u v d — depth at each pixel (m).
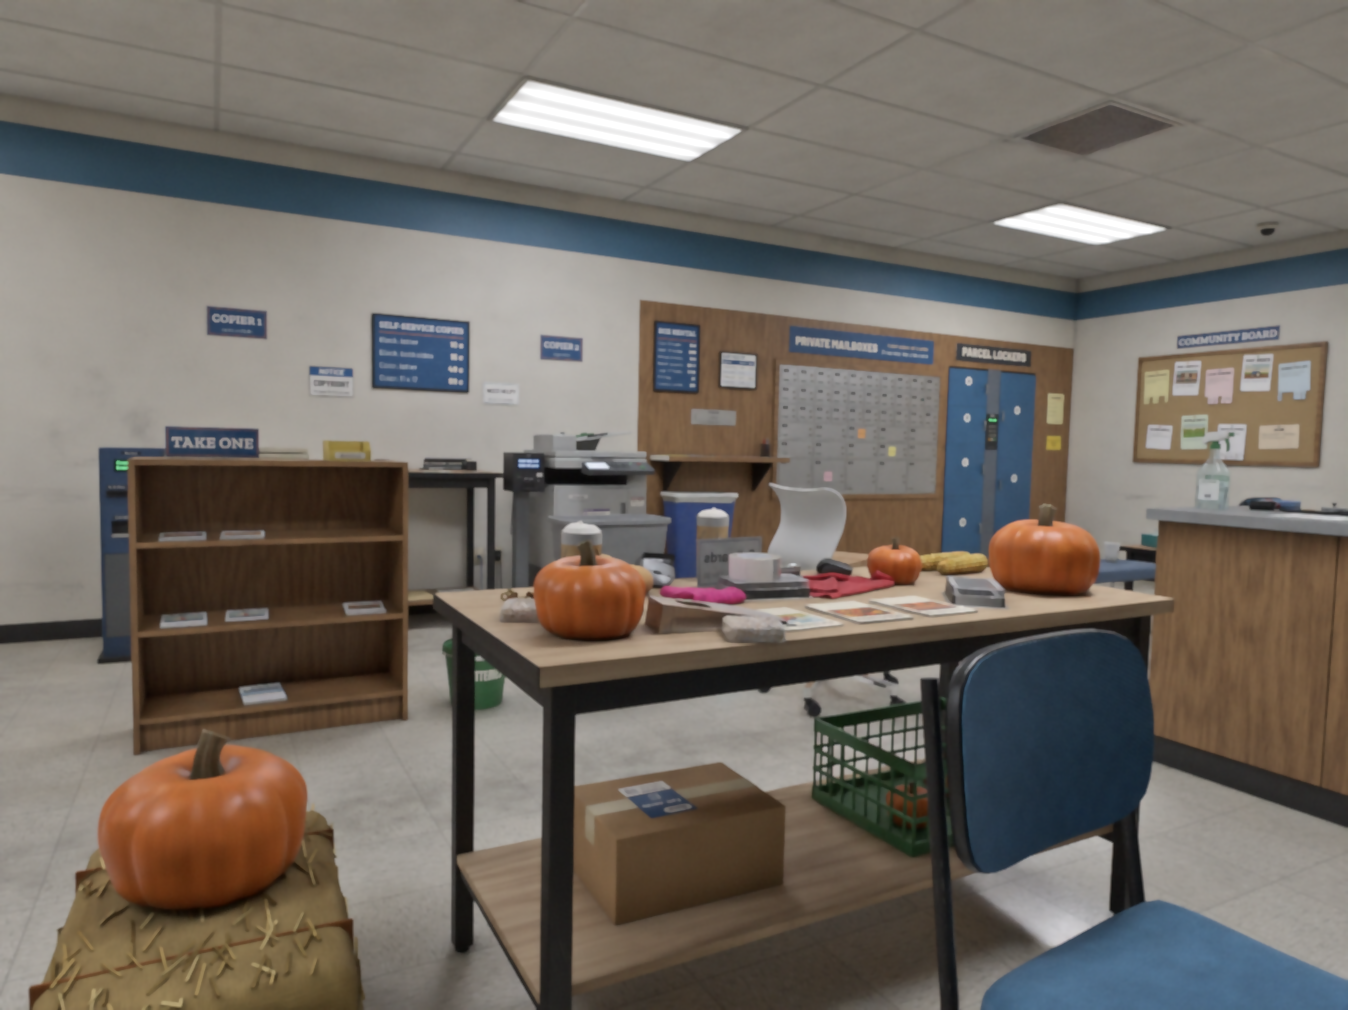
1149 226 6.184
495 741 3.114
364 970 1.750
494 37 3.549
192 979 1.168
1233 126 4.326
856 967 1.796
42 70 3.967
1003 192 5.495
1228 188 5.315
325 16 3.404
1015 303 7.746
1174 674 2.974
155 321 4.621
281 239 4.884
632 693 1.344
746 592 1.793
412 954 1.808
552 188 5.619
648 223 5.966
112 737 3.069
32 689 3.625
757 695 3.768
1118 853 1.994
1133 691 1.228
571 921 1.310
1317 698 2.589
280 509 3.349
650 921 1.554
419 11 3.348
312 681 3.408
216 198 4.717
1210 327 7.048
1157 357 7.420
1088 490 8.048
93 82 4.089
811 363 6.697
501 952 1.822
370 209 5.098
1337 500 6.268
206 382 4.754
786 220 6.270
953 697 1.019
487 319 5.476
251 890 1.356
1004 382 7.731
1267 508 3.015
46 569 4.466
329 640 3.468
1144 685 1.238
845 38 3.492
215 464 2.958
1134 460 7.616
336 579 3.465
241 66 3.878
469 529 5.429
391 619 3.511
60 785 2.639
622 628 1.396
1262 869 2.265
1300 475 6.479
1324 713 2.573
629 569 1.437
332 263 5.019
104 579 4.052
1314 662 2.595
